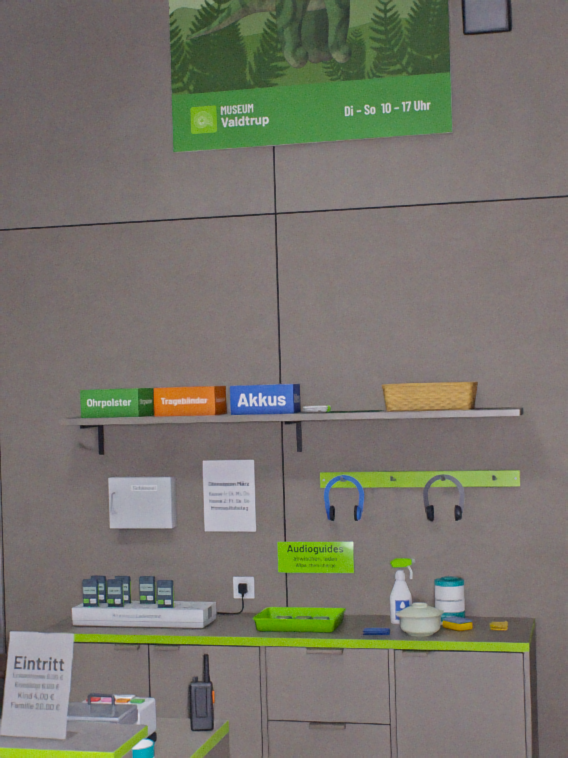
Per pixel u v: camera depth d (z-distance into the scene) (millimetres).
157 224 5097
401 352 4870
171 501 5027
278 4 4936
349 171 4912
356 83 4867
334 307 4930
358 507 4841
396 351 4875
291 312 4970
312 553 4951
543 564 4752
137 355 5121
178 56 5033
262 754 4547
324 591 4948
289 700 4520
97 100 5152
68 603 5199
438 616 4477
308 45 4909
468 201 4812
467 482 4797
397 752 4445
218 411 4883
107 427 5153
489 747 4357
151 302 5105
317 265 4945
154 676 4638
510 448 4777
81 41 5166
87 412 4955
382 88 4843
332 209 4935
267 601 5002
